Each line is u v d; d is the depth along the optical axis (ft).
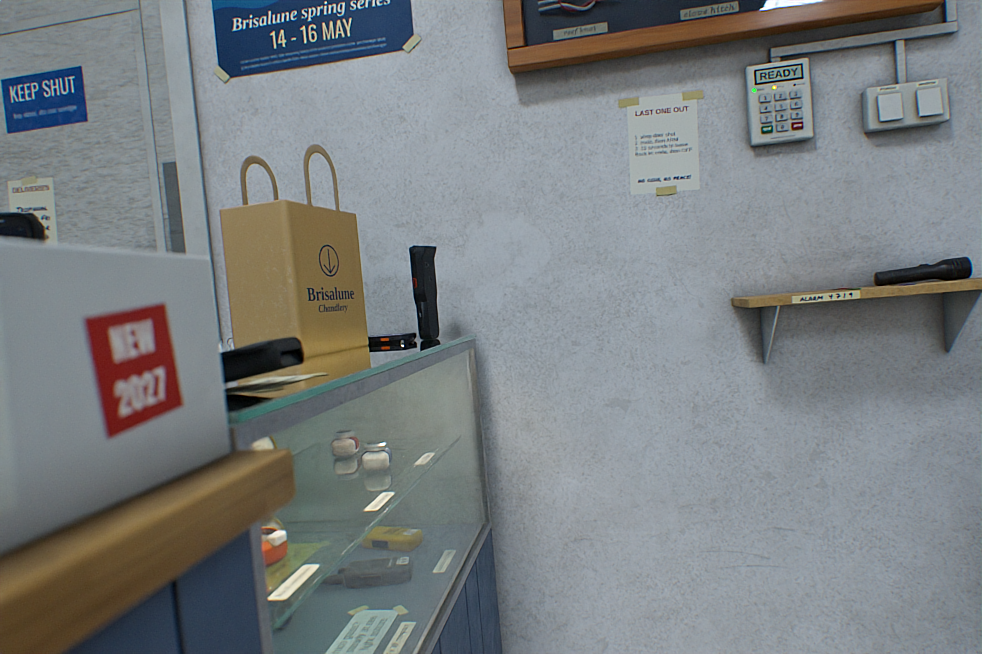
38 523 1.066
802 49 4.479
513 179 4.922
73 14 5.855
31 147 6.025
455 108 4.965
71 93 5.913
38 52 5.952
